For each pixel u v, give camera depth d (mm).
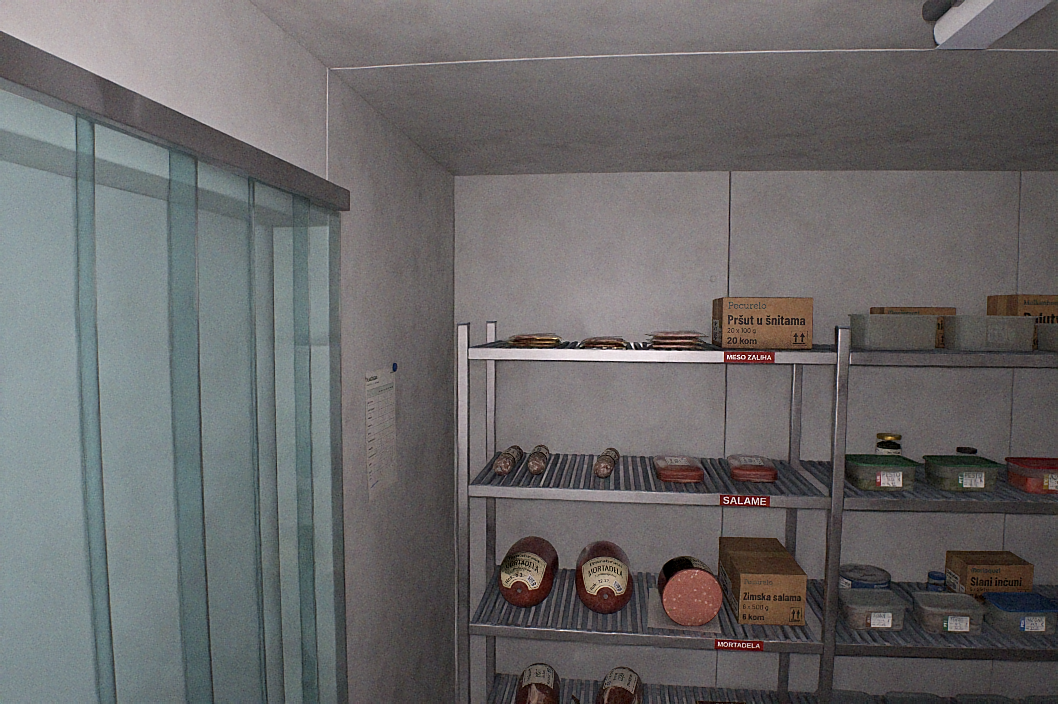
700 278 2214
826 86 1345
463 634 1889
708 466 2090
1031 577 1963
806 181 2153
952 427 2136
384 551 1641
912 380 2145
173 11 813
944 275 2113
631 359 1783
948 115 1511
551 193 2261
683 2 990
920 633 1809
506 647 2374
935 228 2109
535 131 1726
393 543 1710
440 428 2172
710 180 2192
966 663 2171
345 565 1387
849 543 2200
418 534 1934
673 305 2231
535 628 1861
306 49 1181
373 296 1547
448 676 2310
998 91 1333
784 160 2010
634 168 2158
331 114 1296
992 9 812
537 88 1391
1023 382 2099
